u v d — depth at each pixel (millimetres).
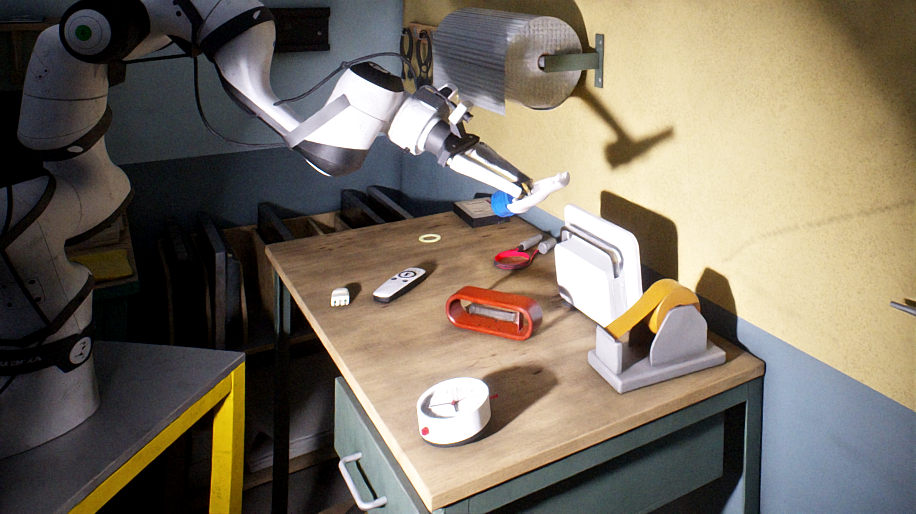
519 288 1552
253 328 2180
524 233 1872
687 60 1442
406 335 1348
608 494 1140
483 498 987
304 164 2557
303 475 2248
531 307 1336
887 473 1088
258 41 1188
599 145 1691
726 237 1358
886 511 1091
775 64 1259
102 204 1265
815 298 1194
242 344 2087
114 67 1222
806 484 1210
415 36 2572
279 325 1790
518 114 2006
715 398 1220
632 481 1166
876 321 1102
